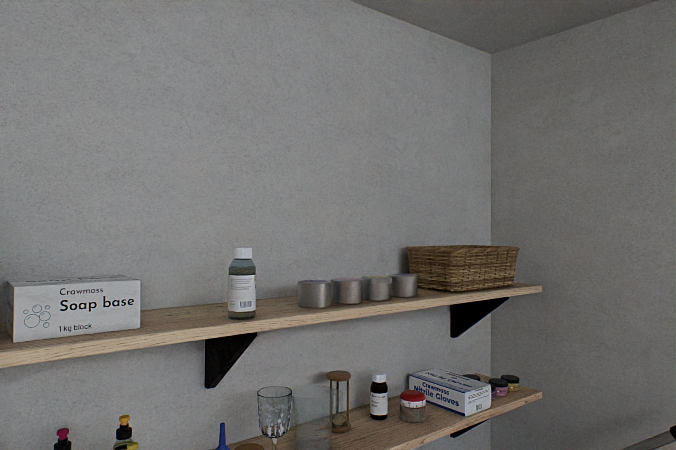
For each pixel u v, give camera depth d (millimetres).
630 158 1289
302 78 1161
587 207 1375
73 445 857
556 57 1452
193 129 995
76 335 706
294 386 1141
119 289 741
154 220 946
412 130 1393
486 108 1611
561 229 1433
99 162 886
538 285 1384
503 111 1590
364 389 1274
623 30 1307
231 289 836
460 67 1529
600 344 1342
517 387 1382
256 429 1078
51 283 704
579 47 1399
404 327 1367
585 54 1385
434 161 1450
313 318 901
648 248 1253
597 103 1357
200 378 1000
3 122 798
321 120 1195
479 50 1590
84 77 872
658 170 1237
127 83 917
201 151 1005
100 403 884
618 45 1316
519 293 1321
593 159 1364
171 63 969
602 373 1337
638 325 1268
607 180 1334
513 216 1556
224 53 1039
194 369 993
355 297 1018
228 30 1045
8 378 799
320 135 1193
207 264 1012
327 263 1203
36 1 828
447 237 1484
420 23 1389
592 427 1356
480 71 1593
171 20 969
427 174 1431
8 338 684
